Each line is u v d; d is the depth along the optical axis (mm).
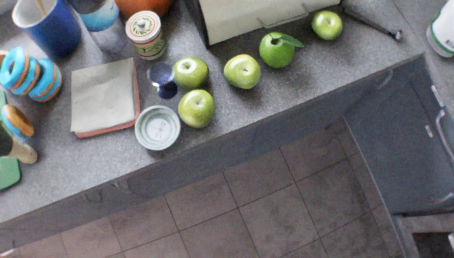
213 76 741
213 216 1531
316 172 1584
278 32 704
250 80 679
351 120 1452
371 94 1202
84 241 1491
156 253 1480
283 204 1543
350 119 1458
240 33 756
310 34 772
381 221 1505
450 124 809
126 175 693
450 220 863
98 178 677
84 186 672
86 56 762
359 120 1376
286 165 1597
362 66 747
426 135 944
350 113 1436
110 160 688
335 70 744
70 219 1135
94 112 711
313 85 733
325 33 718
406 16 794
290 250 1478
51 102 729
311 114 1092
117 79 733
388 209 1369
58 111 722
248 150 1226
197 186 1572
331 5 786
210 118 670
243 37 769
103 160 688
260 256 1473
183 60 690
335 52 758
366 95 1242
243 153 1242
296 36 770
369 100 1233
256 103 722
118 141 700
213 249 1485
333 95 968
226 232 1508
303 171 1587
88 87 729
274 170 1591
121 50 764
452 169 856
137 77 743
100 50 766
